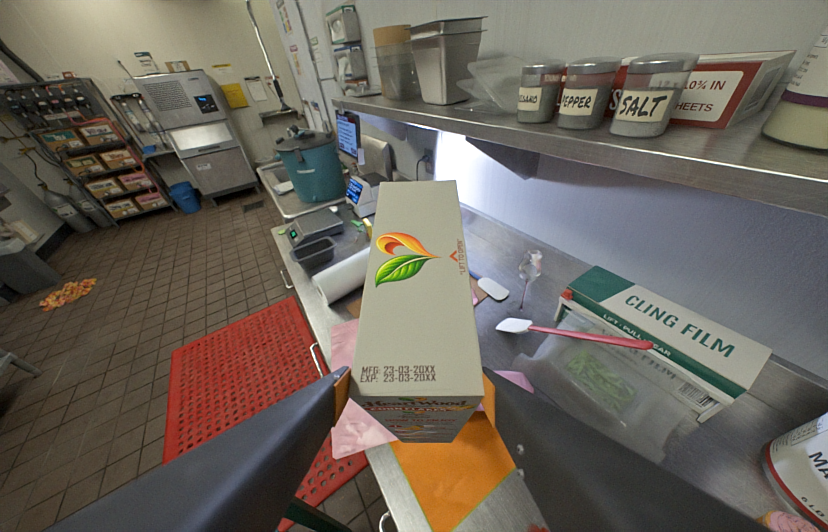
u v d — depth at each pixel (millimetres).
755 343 514
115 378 1830
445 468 512
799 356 507
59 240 3547
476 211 1086
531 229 924
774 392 529
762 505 434
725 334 534
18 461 1470
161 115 3401
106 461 1427
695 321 564
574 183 733
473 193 1102
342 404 131
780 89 400
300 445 85
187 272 2755
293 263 1098
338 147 1306
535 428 83
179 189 3944
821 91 270
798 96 289
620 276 731
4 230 2828
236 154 3862
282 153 1447
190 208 3930
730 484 457
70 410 1677
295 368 1743
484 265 971
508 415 102
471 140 637
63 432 1572
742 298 541
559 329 598
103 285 2720
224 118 3741
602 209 699
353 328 788
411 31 694
